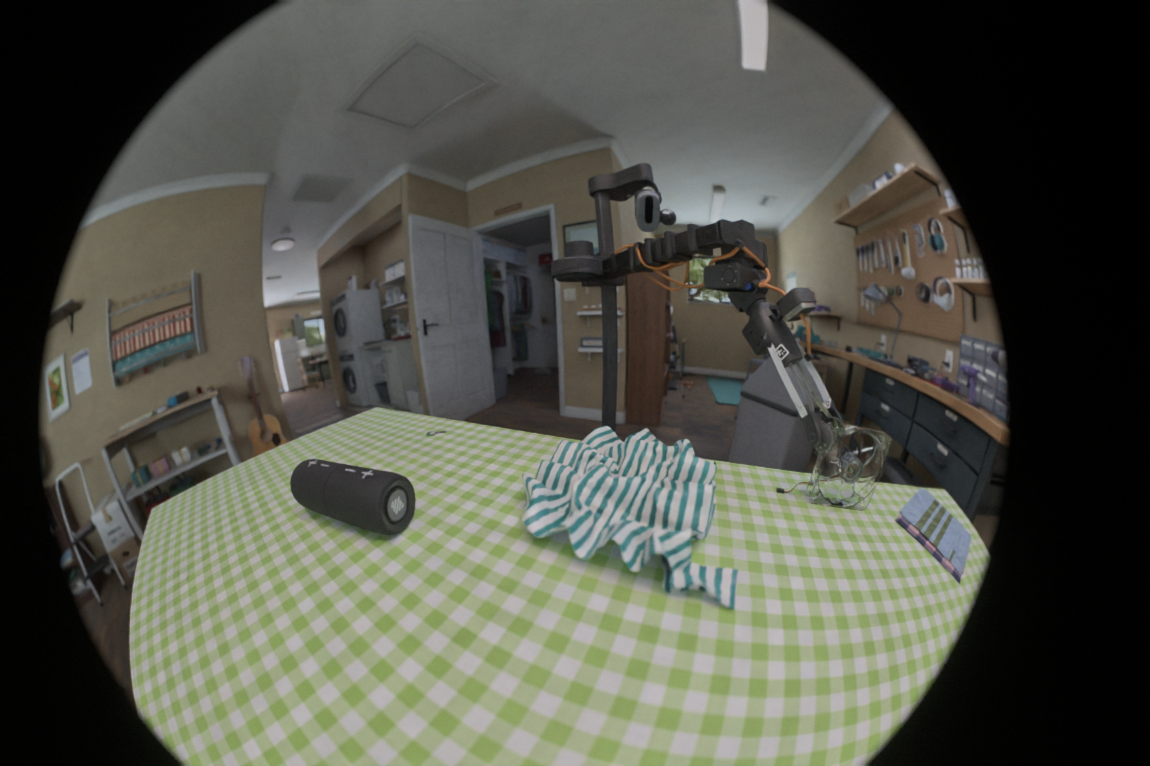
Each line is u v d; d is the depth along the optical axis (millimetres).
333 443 609
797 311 242
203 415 1242
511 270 5247
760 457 1100
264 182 1139
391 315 3882
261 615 165
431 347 2431
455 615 209
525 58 727
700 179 2037
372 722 105
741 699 95
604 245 692
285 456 543
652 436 445
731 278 305
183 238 737
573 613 207
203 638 102
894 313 679
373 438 625
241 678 91
